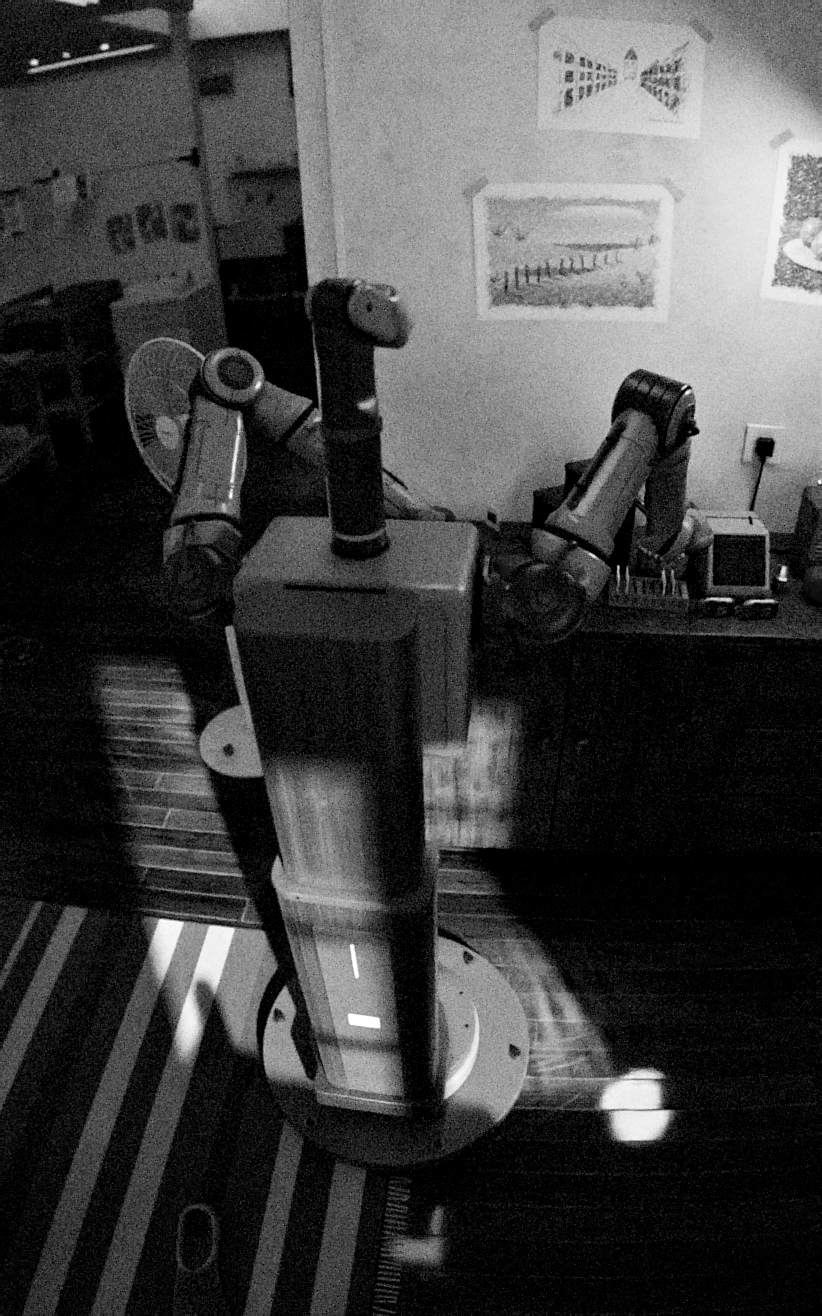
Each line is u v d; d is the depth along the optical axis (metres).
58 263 4.763
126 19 4.428
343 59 1.222
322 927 0.979
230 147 6.344
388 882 0.925
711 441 1.584
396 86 1.244
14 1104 1.394
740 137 1.219
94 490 3.927
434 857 0.983
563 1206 1.233
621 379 1.532
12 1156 1.299
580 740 1.505
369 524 0.850
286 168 6.347
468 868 1.913
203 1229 1.198
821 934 1.666
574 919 1.771
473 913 1.802
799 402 1.504
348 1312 1.086
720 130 1.217
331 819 0.872
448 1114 1.354
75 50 5.144
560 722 1.516
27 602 3.041
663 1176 1.260
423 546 0.887
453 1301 1.102
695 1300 1.060
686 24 1.112
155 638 2.787
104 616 2.923
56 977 1.658
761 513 1.664
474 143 1.294
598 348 1.501
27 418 4.506
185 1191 1.267
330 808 0.861
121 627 2.856
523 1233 1.197
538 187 1.328
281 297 6.711
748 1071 1.416
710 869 1.858
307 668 0.747
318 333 0.735
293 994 1.584
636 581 1.457
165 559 0.967
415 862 0.914
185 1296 1.057
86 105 4.124
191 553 0.945
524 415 1.605
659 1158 1.290
